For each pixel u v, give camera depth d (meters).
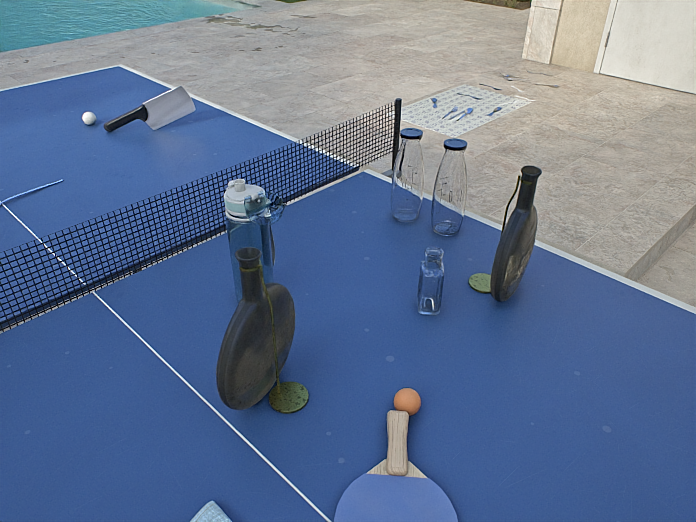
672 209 2.588
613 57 4.179
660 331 0.991
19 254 1.183
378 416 0.836
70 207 1.347
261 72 4.819
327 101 4.222
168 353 0.943
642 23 3.956
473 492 0.734
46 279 1.021
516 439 0.803
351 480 0.748
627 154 3.088
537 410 0.846
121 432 0.810
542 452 0.785
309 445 0.793
